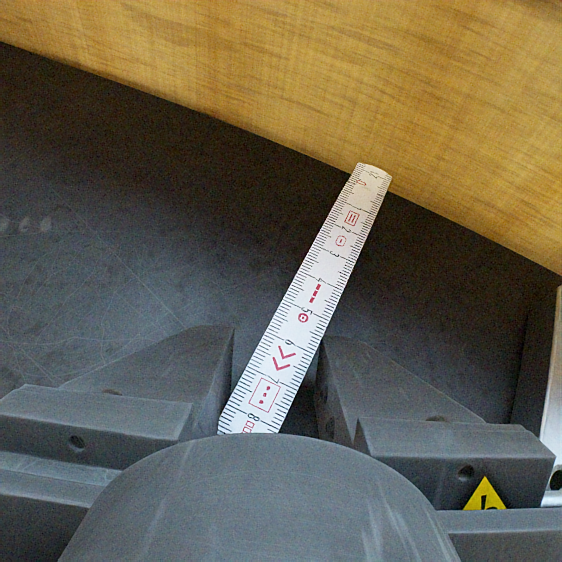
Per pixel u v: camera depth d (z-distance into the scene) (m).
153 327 0.163
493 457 0.064
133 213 0.190
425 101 0.184
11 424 0.061
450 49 0.160
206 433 0.094
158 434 0.063
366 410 0.092
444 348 0.176
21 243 0.173
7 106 0.219
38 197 0.187
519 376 0.171
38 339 0.152
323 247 0.156
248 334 0.167
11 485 0.053
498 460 0.064
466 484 0.065
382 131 0.208
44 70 0.240
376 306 0.182
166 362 0.108
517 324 0.188
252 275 0.181
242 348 0.164
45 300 0.161
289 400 0.124
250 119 0.240
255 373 0.127
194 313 0.168
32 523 0.052
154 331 0.162
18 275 0.165
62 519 0.052
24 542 0.053
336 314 0.177
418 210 0.216
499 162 0.191
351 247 0.158
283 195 0.208
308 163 0.223
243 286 0.178
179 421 0.067
